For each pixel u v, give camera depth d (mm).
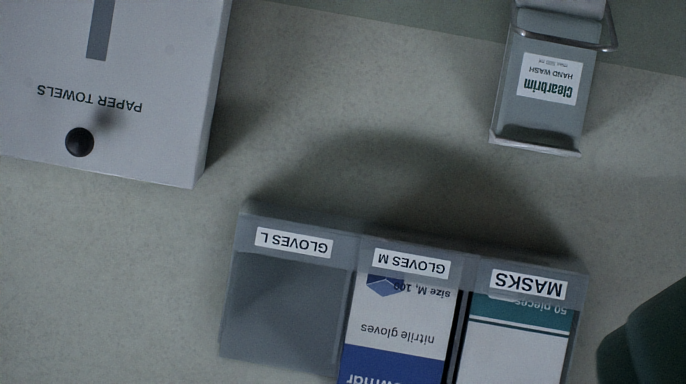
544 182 2159
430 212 2167
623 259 2172
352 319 2095
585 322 2185
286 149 2159
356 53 2140
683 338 117
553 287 2073
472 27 2133
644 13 2126
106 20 2010
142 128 2029
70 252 2182
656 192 2159
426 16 2132
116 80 2021
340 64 2142
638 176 2156
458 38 2135
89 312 2193
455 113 2149
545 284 2073
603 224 2166
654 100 2142
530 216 2166
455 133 2152
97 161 2035
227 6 2071
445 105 2147
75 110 2027
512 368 2101
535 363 2099
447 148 2155
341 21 2134
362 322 2095
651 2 2124
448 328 2095
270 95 2149
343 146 2157
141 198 2171
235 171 2164
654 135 2148
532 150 2147
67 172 2167
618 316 2183
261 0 2132
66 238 2180
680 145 2150
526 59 2044
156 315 2192
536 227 2168
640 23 2128
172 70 2018
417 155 2157
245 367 2200
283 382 2202
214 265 2182
